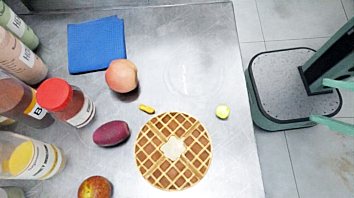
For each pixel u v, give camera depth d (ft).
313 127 4.638
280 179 4.318
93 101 1.861
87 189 1.435
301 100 3.966
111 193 1.601
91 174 1.654
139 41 2.052
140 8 2.190
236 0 5.920
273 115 3.894
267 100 3.997
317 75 3.713
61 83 1.457
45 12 2.228
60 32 2.132
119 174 1.644
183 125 1.709
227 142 1.686
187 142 1.661
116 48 1.990
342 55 3.159
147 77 1.917
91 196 1.417
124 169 1.654
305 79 4.040
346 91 4.880
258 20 5.657
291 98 3.988
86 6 2.205
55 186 1.637
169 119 1.731
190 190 1.581
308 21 5.570
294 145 4.529
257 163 1.623
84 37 2.050
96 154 1.704
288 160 4.433
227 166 1.626
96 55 1.975
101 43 2.018
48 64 2.011
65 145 1.741
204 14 2.124
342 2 5.700
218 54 1.962
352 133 1.339
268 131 4.382
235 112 1.767
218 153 1.661
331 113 3.861
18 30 1.851
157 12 2.161
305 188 4.243
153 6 2.191
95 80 1.931
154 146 1.652
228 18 2.093
